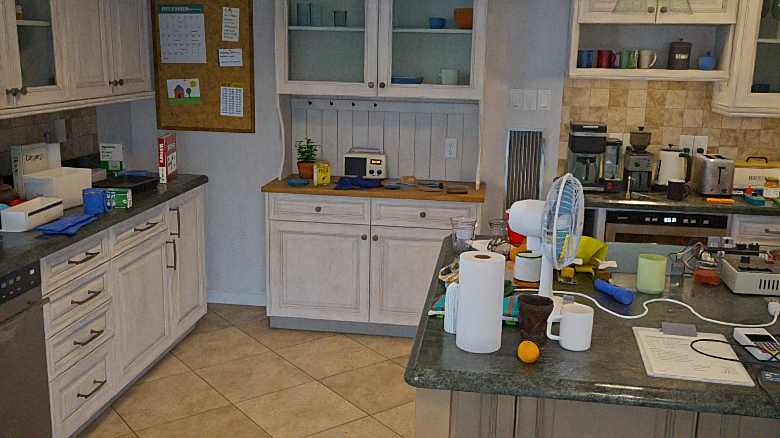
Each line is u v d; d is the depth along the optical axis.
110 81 3.826
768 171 4.159
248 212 4.829
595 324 2.118
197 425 3.398
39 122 3.838
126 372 3.541
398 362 4.107
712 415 2.018
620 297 2.280
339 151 4.650
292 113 4.640
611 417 2.055
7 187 3.328
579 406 2.061
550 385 1.757
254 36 4.588
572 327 1.913
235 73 4.641
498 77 4.440
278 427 3.392
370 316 4.381
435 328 2.059
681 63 4.073
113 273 3.377
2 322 2.541
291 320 4.539
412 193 4.191
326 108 4.589
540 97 4.426
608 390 1.739
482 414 2.110
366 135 4.606
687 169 4.051
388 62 4.212
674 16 3.966
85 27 3.579
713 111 4.280
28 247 2.768
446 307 2.025
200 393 3.704
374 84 4.252
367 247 4.301
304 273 4.384
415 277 4.297
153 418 3.454
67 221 3.077
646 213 3.874
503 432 2.110
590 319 1.915
